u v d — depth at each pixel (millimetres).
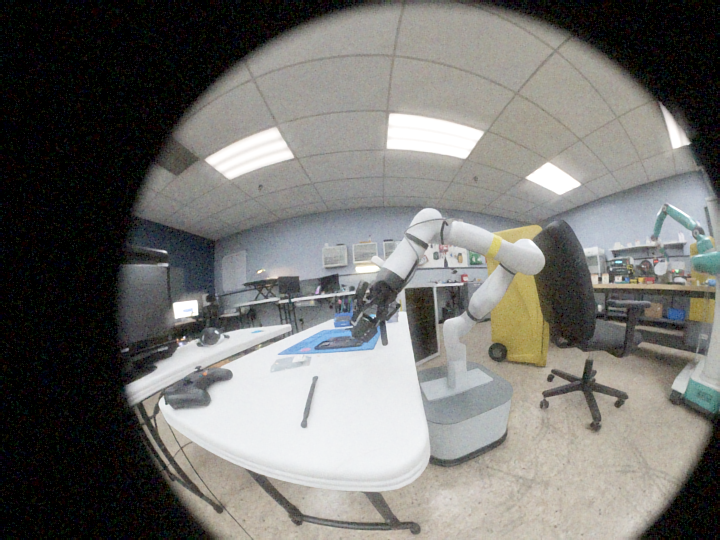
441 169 2081
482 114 1026
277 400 180
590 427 503
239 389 181
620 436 355
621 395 507
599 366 982
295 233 2706
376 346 459
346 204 2767
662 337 655
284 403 177
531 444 555
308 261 2864
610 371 858
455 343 676
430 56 408
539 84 491
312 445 117
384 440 136
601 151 970
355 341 490
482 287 548
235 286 2368
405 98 844
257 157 933
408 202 3097
